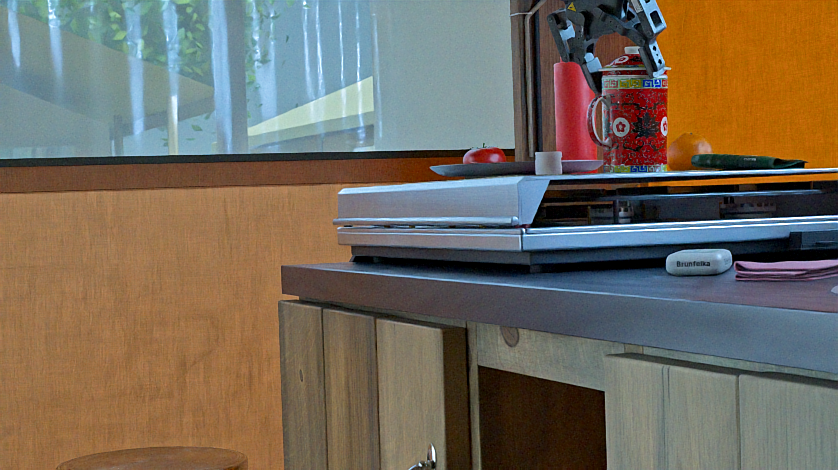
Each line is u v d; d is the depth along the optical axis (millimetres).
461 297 1514
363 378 1779
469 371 1569
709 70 2337
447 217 1719
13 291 2259
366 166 2467
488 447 1556
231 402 2384
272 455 2424
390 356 1692
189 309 2354
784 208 1938
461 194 1693
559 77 2043
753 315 1044
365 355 1769
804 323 990
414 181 2499
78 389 2289
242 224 2389
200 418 2366
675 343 1141
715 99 2327
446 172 1829
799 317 995
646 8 1619
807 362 989
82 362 2292
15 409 2256
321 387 1928
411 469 1576
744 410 1050
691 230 1633
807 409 982
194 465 2090
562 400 1589
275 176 2409
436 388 1571
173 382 2350
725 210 1833
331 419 1895
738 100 2263
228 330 2374
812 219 1694
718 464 1083
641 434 1183
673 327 1143
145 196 2330
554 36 1720
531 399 1575
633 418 1194
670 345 1148
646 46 1642
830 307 998
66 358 2283
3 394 2253
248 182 2392
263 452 2418
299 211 2427
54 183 2277
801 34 2101
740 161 1744
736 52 2258
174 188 2347
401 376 1663
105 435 2307
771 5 2167
